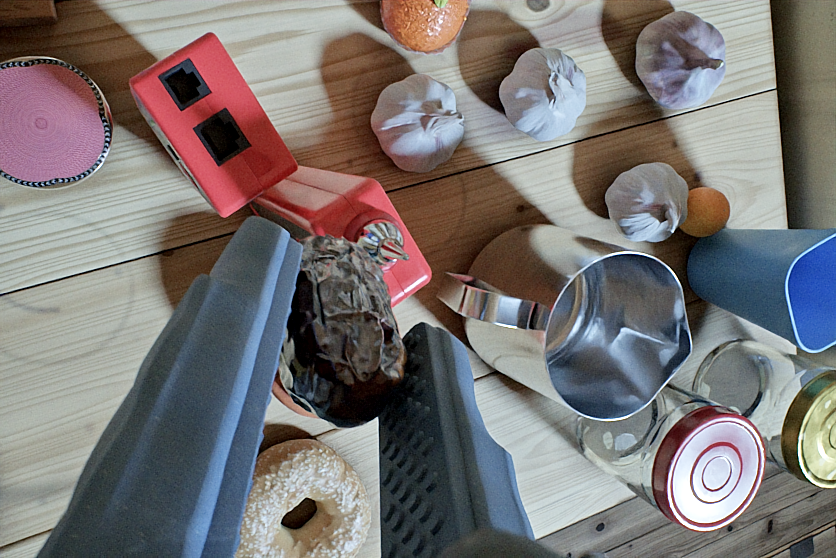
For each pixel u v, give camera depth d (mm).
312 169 323
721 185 517
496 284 418
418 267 255
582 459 519
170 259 402
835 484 471
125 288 397
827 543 1808
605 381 438
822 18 490
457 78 438
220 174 254
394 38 402
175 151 255
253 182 258
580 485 523
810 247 423
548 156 468
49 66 342
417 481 110
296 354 127
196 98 247
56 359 392
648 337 433
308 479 426
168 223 398
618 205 463
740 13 497
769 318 448
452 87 438
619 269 447
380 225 237
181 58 243
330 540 436
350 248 157
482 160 453
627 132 484
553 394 382
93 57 372
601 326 476
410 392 133
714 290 491
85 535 58
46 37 364
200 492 69
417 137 393
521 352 391
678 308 399
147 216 394
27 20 345
